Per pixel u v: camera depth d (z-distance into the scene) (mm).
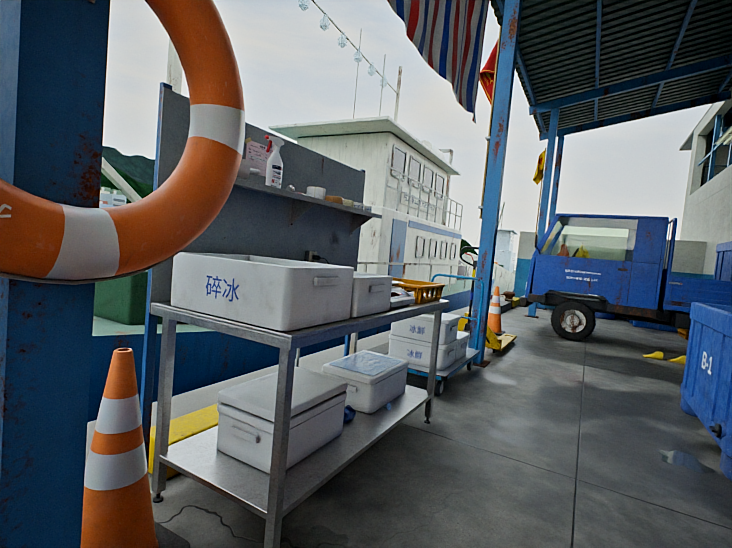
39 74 705
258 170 1817
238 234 1902
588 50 6479
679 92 8294
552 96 8127
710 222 8497
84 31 758
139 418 1270
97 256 707
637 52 6636
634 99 8497
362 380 2149
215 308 1387
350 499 1729
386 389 2283
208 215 905
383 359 2528
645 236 5470
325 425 1758
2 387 713
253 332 1286
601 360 4831
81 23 752
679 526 1750
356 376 2168
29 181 709
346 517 1612
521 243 10419
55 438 788
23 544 760
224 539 1436
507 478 2011
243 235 1930
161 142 1524
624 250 9315
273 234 2109
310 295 1331
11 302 705
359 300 1622
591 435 2624
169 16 810
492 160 4041
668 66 6988
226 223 1833
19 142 691
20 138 692
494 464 2137
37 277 670
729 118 10147
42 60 707
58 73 729
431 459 2129
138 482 1249
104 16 784
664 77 7130
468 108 3114
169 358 1569
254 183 1686
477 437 2442
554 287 6024
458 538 1550
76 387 812
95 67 780
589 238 9663
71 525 831
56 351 774
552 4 5307
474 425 2613
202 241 1731
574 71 7134
